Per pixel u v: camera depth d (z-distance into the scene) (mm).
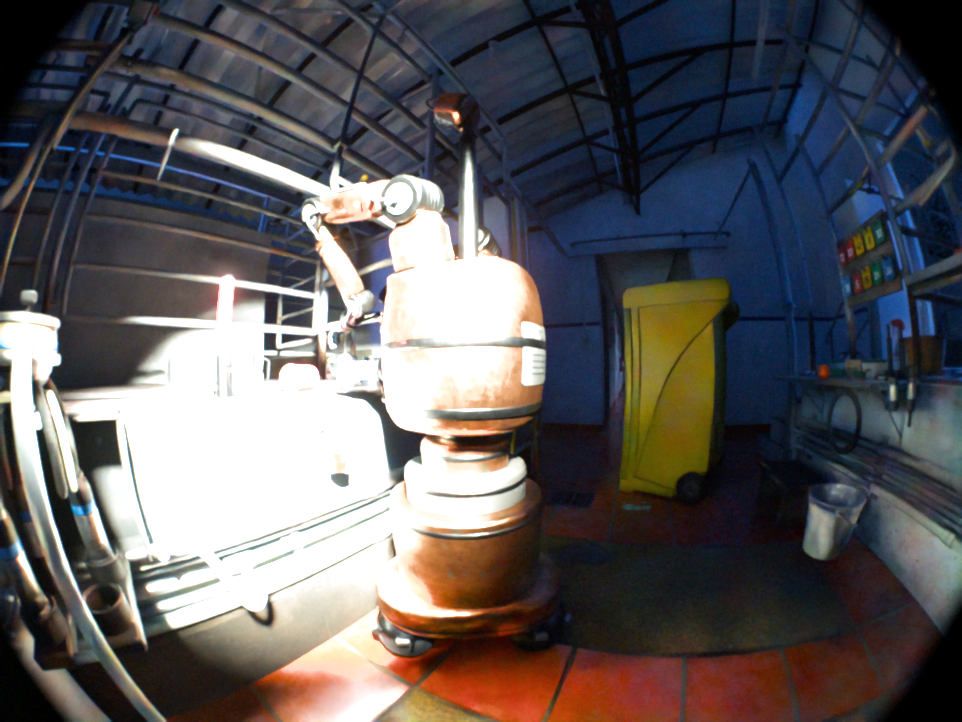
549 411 4021
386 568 730
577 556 1136
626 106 1597
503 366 589
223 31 582
